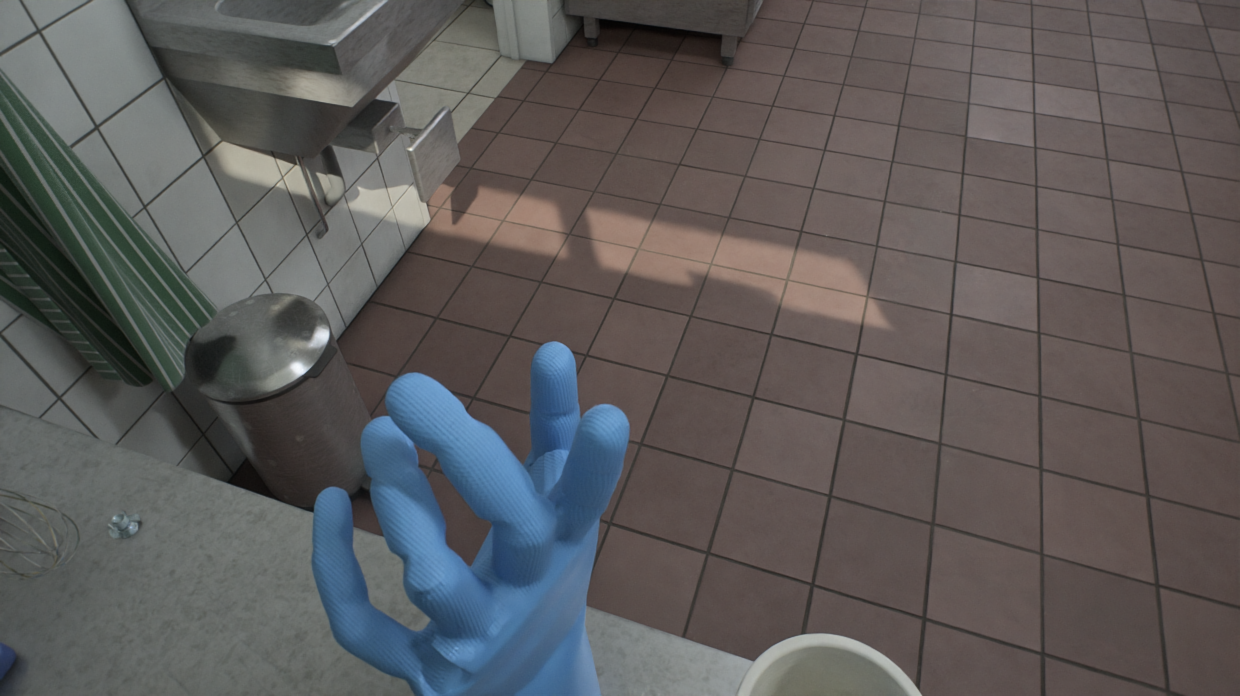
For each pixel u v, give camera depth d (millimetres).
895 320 1826
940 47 2671
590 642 469
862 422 1636
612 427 183
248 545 522
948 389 1685
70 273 1037
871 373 1723
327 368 1335
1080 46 2645
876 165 2232
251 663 468
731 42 2565
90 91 1105
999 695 1262
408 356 1811
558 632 289
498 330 1855
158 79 1209
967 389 1683
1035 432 1601
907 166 2224
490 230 2104
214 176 1369
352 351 1828
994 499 1502
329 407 1371
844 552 1442
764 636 1344
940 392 1680
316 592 497
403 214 2002
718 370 1746
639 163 2282
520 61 2714
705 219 2099
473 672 221
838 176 2204
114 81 1137
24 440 588
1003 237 2006
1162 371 1694
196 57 1163
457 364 1788
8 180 936
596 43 2757
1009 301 1853
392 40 1182
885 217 2077
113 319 1059
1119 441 1578
